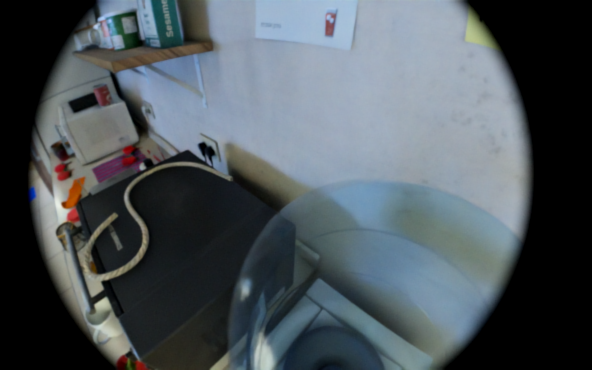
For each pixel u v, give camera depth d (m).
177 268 0.367
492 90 0.221
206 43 0.523
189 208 0.481
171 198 0.506
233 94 0.576
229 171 0.811
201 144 0.805
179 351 0.312
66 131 0.954
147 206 0.486
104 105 1.064
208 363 0.409
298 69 0.403
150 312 0.306
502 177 0.251
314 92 0.403
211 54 0.562
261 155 0.617
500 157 0.245
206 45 0.525
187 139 0.961
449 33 0.227
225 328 0.392
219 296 0.334
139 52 0.467
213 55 0.558
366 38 0.298
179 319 0.301
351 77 0.342
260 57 0.452
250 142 0.626
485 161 0.261
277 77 0.447
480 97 0.235
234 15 0.444
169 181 0.556
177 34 0.484
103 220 0.450
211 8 0.480
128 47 0.558
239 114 0.599
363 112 0.355
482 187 0.276
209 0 0.472
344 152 0.418
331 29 0.323
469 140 0.265
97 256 0.383
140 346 0.266
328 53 0.348
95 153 1.104
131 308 0.309
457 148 0.280
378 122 0.346
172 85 0.819
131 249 0.395
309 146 0.474
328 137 0.428
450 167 0.298
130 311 0.305
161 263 0.374
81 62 1.199
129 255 0.384
